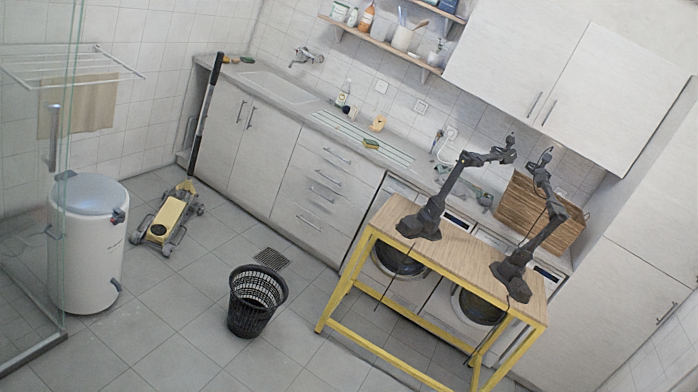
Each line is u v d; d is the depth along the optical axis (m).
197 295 2.189
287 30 3.086
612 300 2.110
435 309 2.599
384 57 2.854
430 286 2.567
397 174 2.402
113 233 1.631
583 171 2.533
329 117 2.705
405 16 2.661
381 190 2.516
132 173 2.816
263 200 2.873
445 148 2.869
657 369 1.865
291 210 2.801
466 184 2.648
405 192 2.453
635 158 2.087
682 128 1.752
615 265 2.056
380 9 2.764
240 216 2.966
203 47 2.801
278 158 2.724
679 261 1.912
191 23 2.570
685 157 1.779
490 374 2.537
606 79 2.041
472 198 2.476
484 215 2.325
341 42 2.946
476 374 2.296
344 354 2.250
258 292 2.191
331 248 2.758
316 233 2.772
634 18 2.165
